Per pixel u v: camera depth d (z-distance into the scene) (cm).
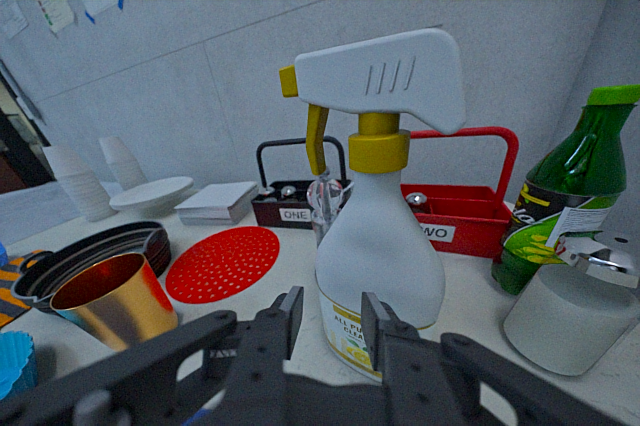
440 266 13.1
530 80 44.3
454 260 31.2
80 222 65.1
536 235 20.1
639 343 18.7
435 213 36.7
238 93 70.0
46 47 91.7
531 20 40.1
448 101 8.2
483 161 54.8
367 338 9.7
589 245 14.0
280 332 5.9
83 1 73.2
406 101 8.9
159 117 88.2
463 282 27.5
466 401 6.1
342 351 19.3
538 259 20.7
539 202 19.2
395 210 11.8
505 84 46.0
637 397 15.6
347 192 42.8
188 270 36.9
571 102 42.6
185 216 51.8
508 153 28.3
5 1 86.5
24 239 58.7
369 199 11.8
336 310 16.5
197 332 6.5
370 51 8.7
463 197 39.2
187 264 38.3
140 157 106.7
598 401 15.8
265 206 44.4
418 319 13.1
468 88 48.6
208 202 51.3
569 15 38.1
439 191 40.4
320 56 9.8
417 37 7.7
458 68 7.6
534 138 48.7
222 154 85.9
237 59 64.4
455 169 58.1
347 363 20.0
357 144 10.6
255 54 61.8
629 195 30.9
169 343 5.8
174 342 5.9
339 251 14.2
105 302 18.2
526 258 21.4
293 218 43.8
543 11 39.0
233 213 49.7
